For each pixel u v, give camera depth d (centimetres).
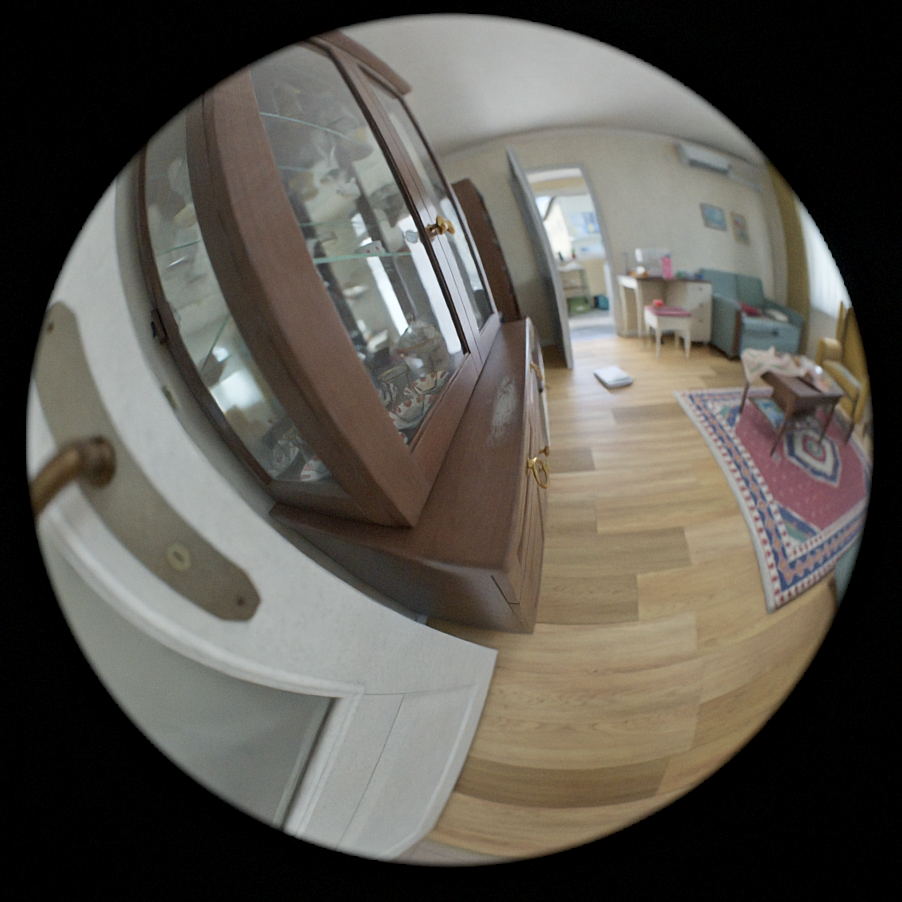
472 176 155.3
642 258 139.5
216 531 9.4
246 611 9.3
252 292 10.5
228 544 9.9
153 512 5.6
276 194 8.5
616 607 59.3
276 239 10.0
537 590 60.7
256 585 10.9
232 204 5.9
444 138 102.9
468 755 31.5
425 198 32.3
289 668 10.3
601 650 49.7
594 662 47.4
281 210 9.5
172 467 7.3
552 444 137.9
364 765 9.1
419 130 32.6
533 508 47.0
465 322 44.6
